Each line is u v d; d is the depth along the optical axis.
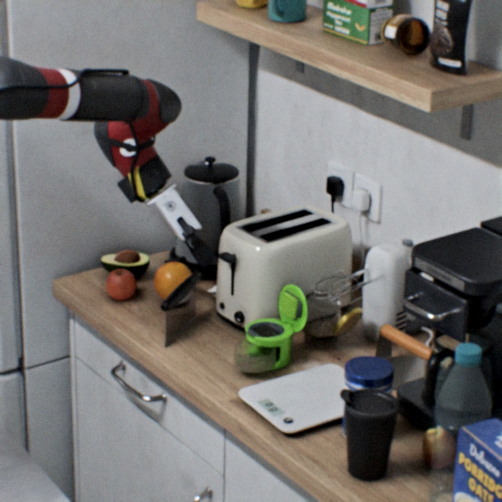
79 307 2.943
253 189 3.345
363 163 2.978
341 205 3.074
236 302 2.802
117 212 3.117
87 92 2.509
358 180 2.989
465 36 2.515
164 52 3.045
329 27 2.781
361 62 2.605
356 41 2.728
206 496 2.726
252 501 2.610
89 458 3.163
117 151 2.781
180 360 2.706
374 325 2.777
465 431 2.119
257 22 2.854
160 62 3.048
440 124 2.753
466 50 2.536
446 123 2.738
